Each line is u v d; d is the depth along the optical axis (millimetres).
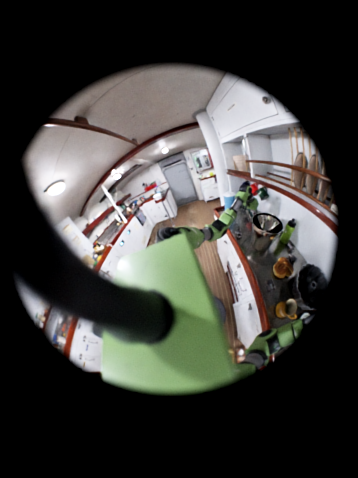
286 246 331
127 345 51
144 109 276
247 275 399
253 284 320
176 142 1332
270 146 238
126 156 933
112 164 955
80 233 1277
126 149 790
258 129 157
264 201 568
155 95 172
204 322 62
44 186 225
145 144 845
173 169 2948
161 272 137
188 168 2806
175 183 3283
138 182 3203
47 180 223
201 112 407
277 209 428
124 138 465
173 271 130
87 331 403
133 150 887
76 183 639
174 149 1880
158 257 166
